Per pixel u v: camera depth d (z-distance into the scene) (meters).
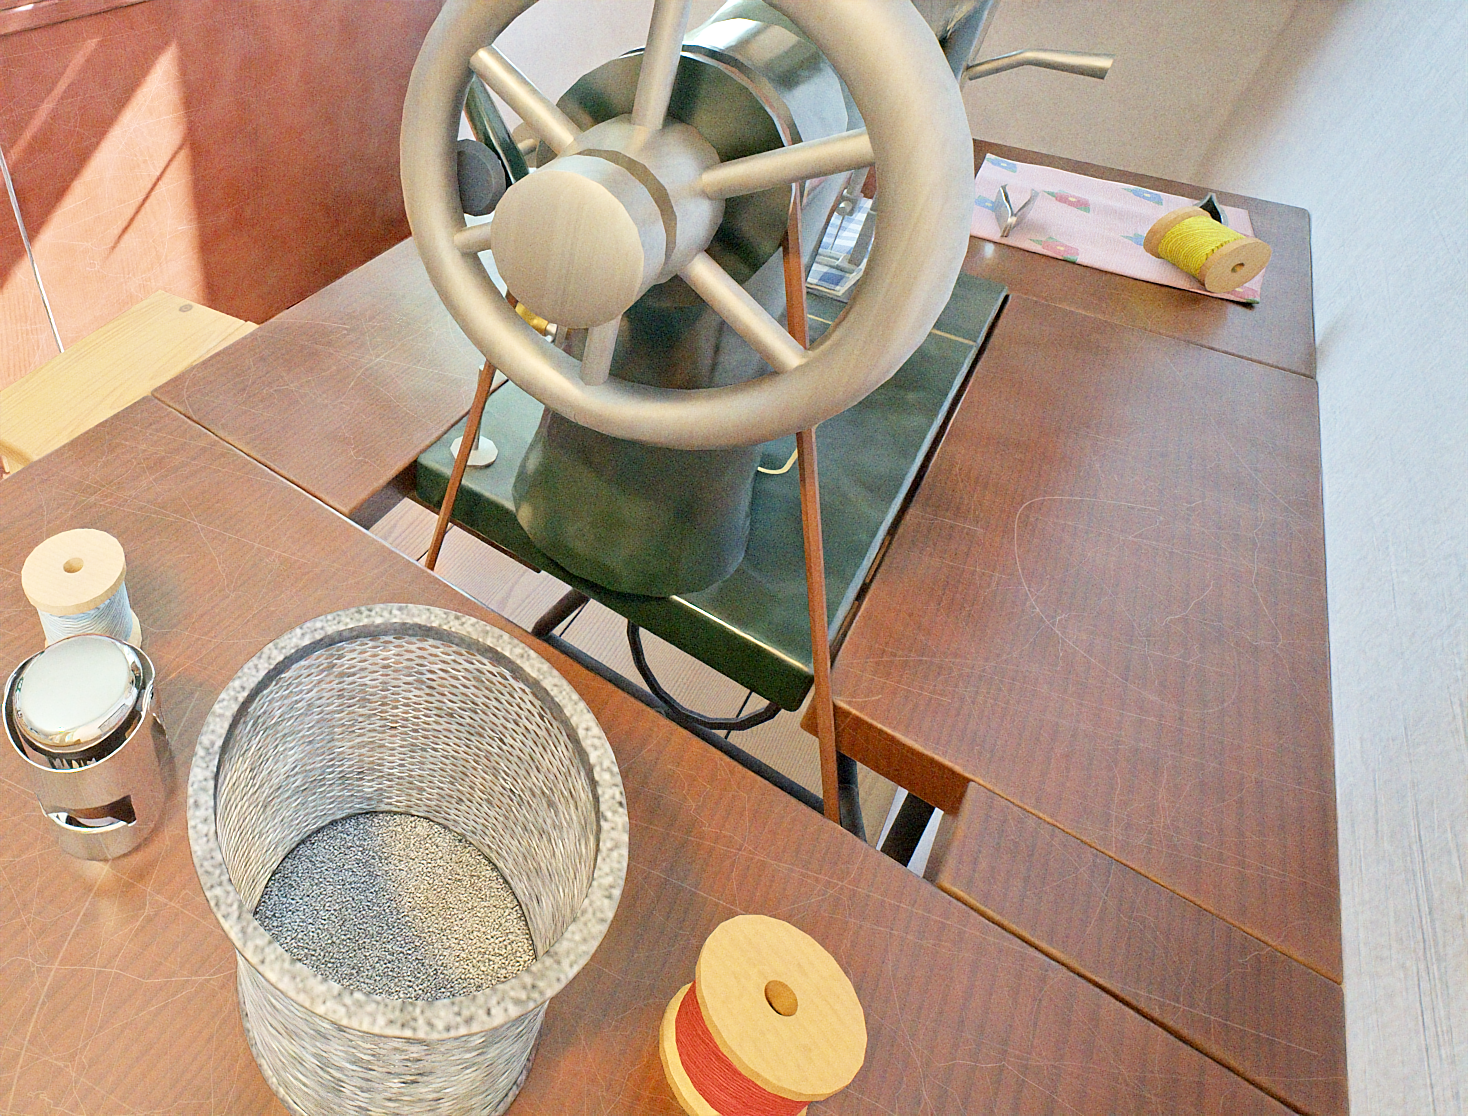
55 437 0.903
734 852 0.268
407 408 0.445
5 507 0.390
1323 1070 0.223
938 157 0.180
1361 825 0.264
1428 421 0.339
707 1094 0.211
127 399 0.954
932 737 0.298
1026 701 0.309
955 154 0.179
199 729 0.303
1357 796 0.272
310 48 1.546
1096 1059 0.226
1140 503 0.386
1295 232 0.589
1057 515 0.381
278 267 1.718
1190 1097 0.219
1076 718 0.303
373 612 0.220
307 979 0.156
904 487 0.389
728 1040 0.193
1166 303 0.519
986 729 0.300
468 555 1.356
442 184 0.274
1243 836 0.271
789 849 0.269
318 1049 0.181
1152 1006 0.235
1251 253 0.506
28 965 0.245
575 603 1.048
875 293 0.200
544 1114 0.218
